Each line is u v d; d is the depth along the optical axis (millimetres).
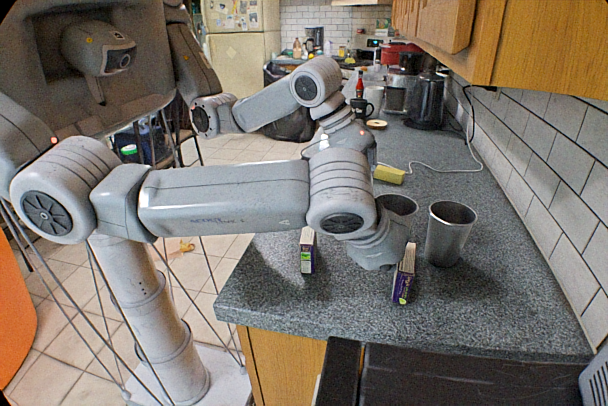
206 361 1134
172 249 2005
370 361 233
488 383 213
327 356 240
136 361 1366
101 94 499
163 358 844
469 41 304
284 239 679
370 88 1474
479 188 875
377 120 1388
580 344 432
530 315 490
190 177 297
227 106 607
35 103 367
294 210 276
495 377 216
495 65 291
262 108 557
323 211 268
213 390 1037
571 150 552
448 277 575
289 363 602
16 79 329
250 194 279
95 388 1235
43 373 1261
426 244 609
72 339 1443
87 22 420
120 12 504
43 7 338
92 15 497
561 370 215
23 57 335
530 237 674
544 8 253
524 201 735
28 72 349
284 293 546
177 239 2098
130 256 672
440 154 1093
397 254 369
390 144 1179
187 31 659
